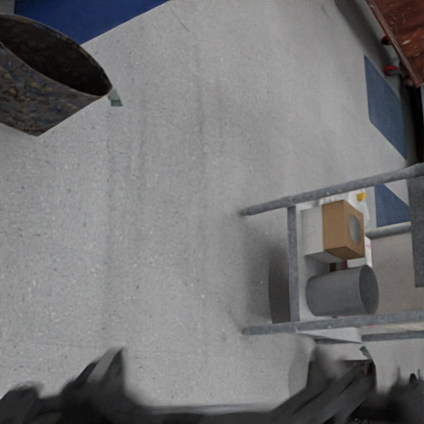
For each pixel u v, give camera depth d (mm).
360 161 3552
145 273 1796
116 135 1717
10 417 152
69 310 1527
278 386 2457
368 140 3726
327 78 3209
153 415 138
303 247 2168
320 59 3146
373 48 4039
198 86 2104
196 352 1991
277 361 2464
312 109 2986
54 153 1508
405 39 3632
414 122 4851
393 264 2821
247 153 2375
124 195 1734
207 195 2109
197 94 2095
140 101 1819
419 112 4862
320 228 2125
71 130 1563
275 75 2651
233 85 2319
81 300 1566
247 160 2371
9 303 1366
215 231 2137
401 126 4408
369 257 2559
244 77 2401
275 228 2533
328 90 3204
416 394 169
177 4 2021
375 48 4082
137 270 1766
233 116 2301
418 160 4832
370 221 3611
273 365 2433
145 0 1283
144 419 136
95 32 1418
